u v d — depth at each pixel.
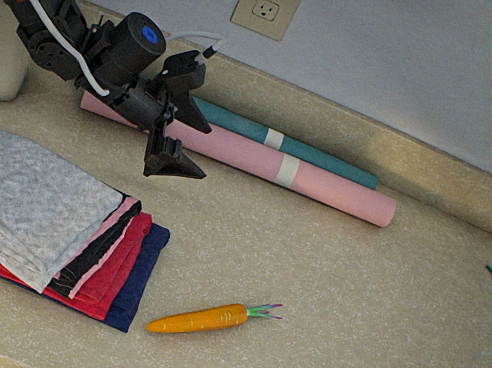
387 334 1.048
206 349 0.955
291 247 1.096
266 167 1.131
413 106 1.129
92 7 1.139
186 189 1.107
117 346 0.924
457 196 1.208
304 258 1.090
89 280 0.927
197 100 1.167
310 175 1.131
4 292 0.926
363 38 1.070
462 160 1.169
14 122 1.097
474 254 1.201
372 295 1.084
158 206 1.073
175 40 1.144
